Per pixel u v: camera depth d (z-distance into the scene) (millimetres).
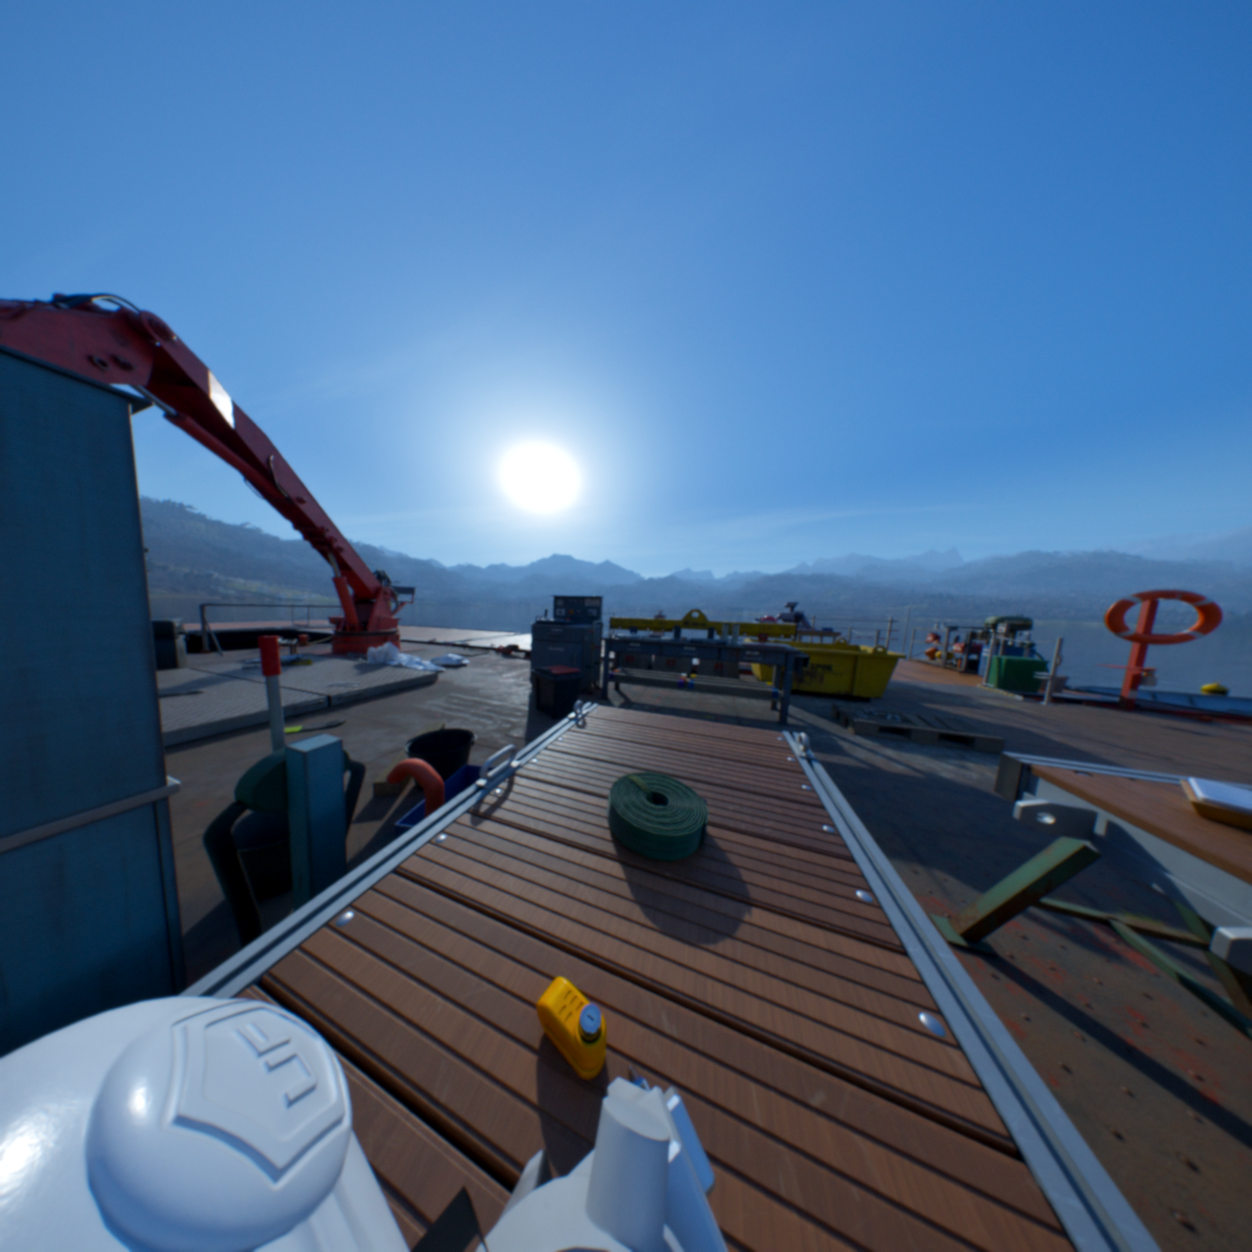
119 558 349
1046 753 1977
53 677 320
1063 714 2837
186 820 1151
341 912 395
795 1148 232
